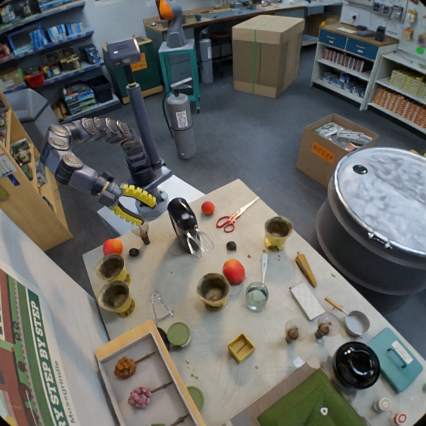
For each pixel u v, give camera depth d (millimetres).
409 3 2152
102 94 3249
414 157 1128
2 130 1561
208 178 2384
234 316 773
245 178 2348
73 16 2859
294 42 3161
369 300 1121
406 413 542
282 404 578
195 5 3570
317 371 628
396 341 654
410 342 1330
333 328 724
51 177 2275
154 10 3340
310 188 2205
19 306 381
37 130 2285
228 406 615
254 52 3050
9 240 461
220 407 615
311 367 641
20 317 368
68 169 477
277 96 3360
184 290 840
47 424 276
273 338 722
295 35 3106
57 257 1910
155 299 826
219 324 760
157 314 793
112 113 3402
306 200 2117
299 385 613
